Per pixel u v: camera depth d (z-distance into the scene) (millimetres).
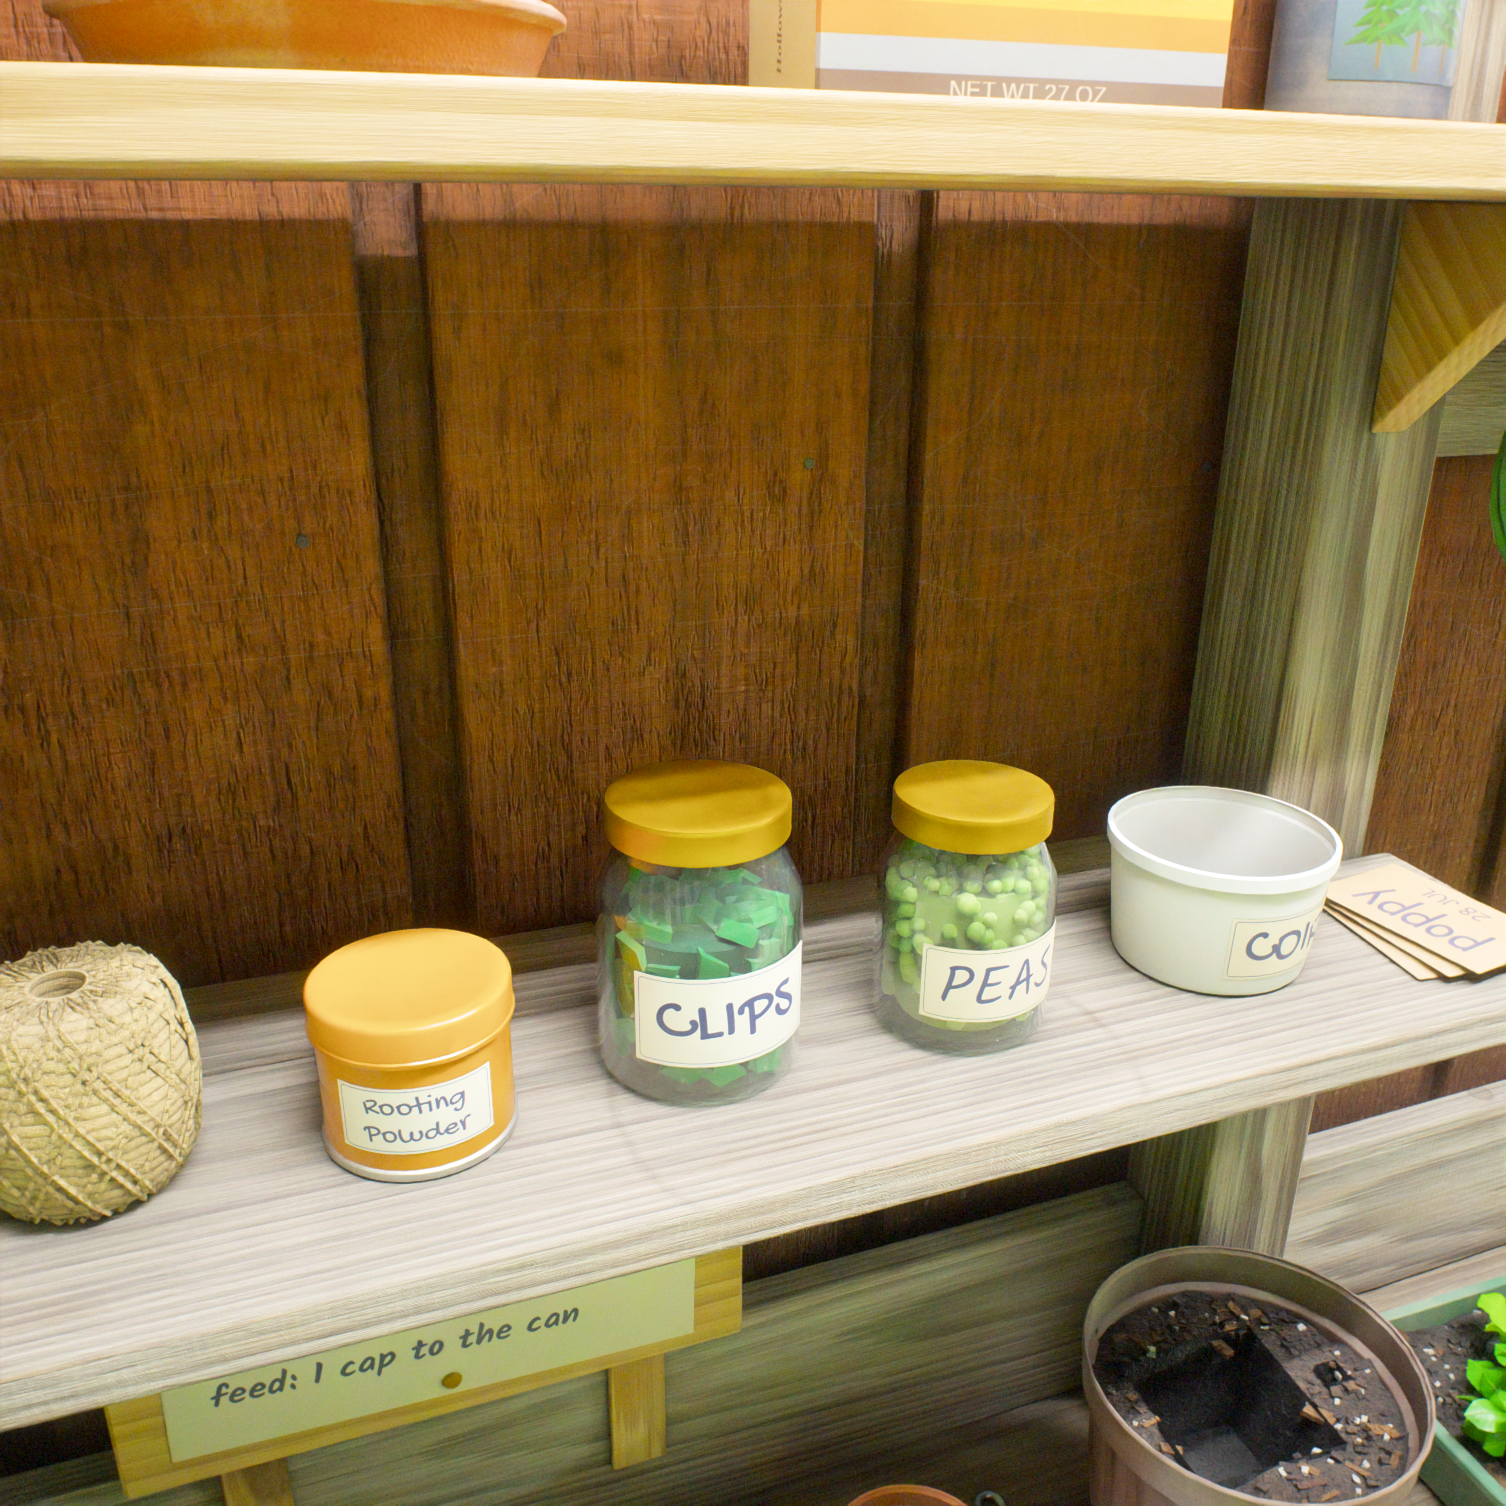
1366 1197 909
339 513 567
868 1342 784
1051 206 633
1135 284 663
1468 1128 924
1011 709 723
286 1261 437
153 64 340
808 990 593
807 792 696
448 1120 469
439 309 554
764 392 615
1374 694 687
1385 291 604
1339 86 473
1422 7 467
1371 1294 948
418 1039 452
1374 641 674
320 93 309
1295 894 569
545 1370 685
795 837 703
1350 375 613
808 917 652
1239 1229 797
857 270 611
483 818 637
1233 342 694
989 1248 793
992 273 634
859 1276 767
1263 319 648
